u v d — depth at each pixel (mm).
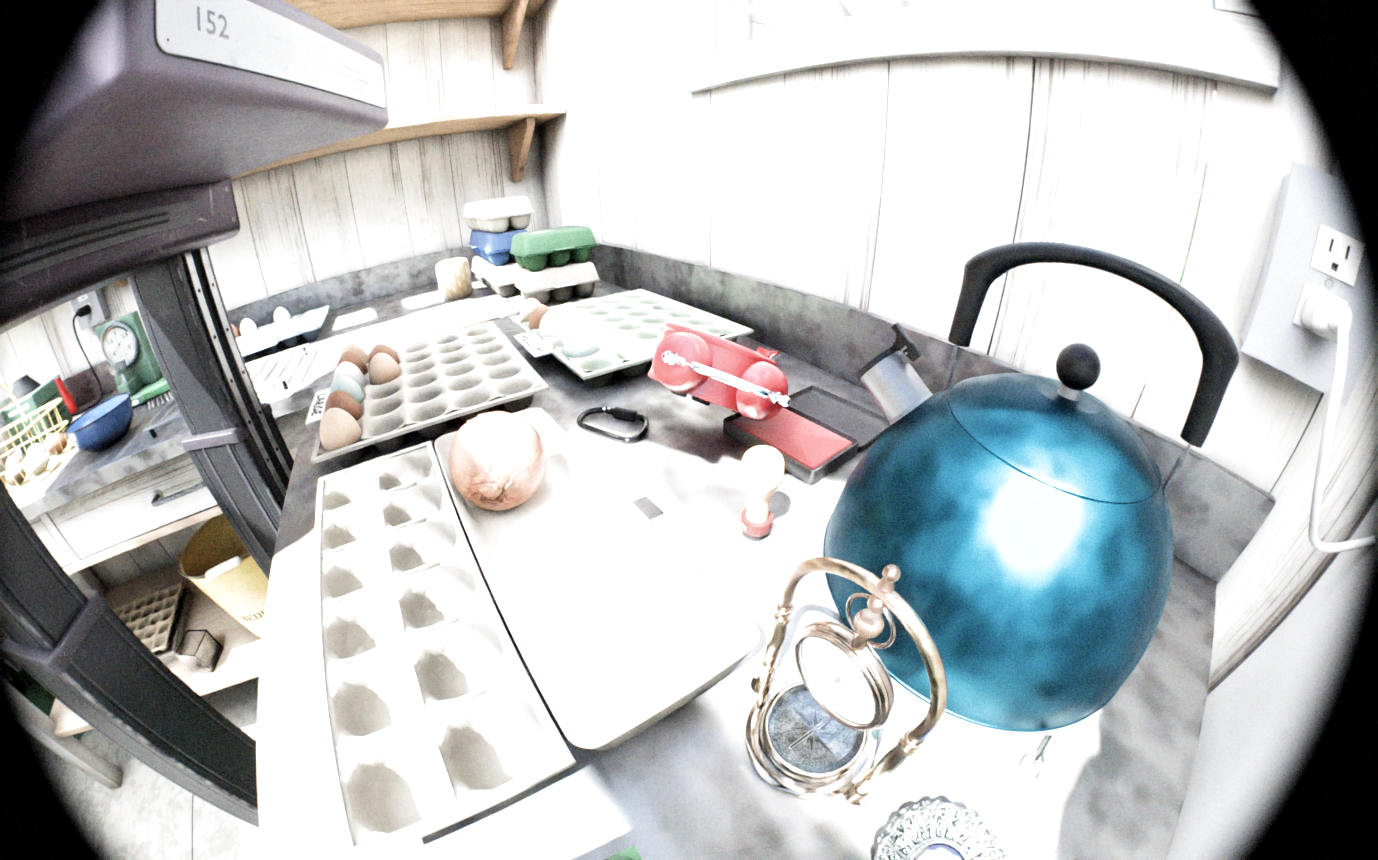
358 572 258
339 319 919
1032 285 318
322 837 124
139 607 706
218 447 412
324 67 222
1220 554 200
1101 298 267
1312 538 107
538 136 1139
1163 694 153
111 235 189
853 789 154
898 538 211
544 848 141
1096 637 141
